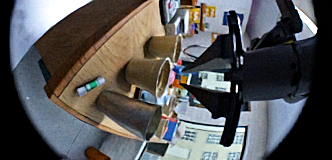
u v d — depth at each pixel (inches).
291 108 19.92
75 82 4.69
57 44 7.83
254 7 89.99
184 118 54.71
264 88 2.45
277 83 2.09
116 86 8.26
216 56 4.24
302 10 21.25
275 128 24.61
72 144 22.62
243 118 44.92
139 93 10.97
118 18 8.55
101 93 6.56
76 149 23.26
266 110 41.83
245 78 3.07
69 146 20.47
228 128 3.25
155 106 5.71
